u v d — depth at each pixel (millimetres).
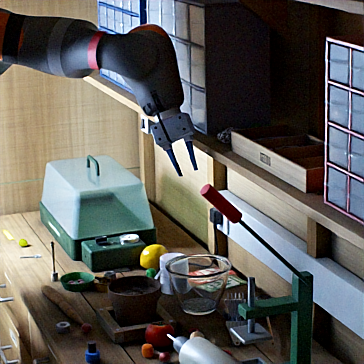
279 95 2450
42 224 3169
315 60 2171
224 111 2355
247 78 2354
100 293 2624
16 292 2921
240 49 2329
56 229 2990
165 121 2249
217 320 2445
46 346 2602
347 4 1609
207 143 2288
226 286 2635
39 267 2812
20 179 3300
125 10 2832
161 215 3229
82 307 2539
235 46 2323
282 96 2436
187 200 3148
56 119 3291
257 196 2646
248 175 2069
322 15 2137
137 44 2193
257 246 2570
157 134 2254
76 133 3326
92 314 2496
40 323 2476
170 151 2254
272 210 2569
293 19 2329
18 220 3212
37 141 3287
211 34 2295
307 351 2102
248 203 2707
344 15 2107
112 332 2335
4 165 3270
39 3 3173
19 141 3267
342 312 2179
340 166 1786
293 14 2326
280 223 2534
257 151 2092
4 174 3277
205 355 1694
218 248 2880
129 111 3369
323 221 1783
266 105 2388
